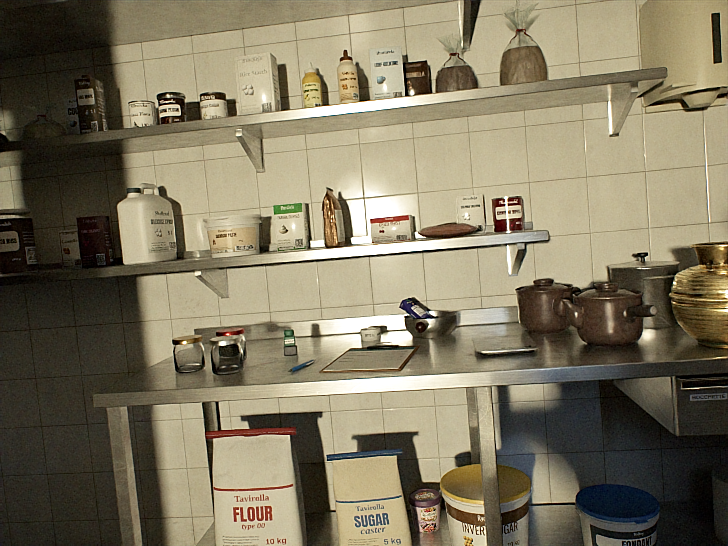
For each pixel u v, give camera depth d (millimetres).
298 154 2243
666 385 1512
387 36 2175
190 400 1580
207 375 1722
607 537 1704
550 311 1870
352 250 1945
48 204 2371
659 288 1822
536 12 2110
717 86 1826
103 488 2433
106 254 2235
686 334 1713
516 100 1947
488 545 1542
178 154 2296
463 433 2248
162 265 2023
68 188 2357
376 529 1878
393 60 2030
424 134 2185
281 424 2327
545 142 2138
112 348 2384
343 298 2263
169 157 2301
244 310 2311
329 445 2311
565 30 2103
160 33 2202
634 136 2103
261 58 2042
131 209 2074
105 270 2048
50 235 2380
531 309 1895
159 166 2308
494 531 1537
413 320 1995
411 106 1903
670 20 1877
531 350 1636
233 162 2274
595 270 2150
